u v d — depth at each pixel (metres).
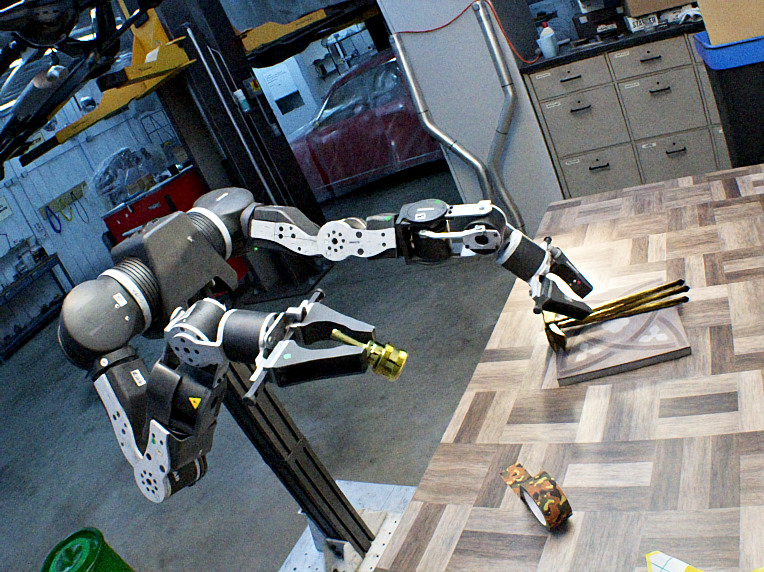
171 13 3.221
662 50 2.199
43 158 8.322
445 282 3.097
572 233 1.154
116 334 0.638
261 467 2.243
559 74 2.495
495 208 0.765
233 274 0.823
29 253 7.964
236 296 4.511
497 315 2.554
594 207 1.221
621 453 0.595
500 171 2.772
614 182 2.676
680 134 2.381
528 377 0.802
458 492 0.659
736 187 1.004
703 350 0.672
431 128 2.806
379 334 2.880
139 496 2.381
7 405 4.809
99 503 2.450
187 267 0.751
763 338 0.627
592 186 2.743
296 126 10.444
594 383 0.725
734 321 0.686
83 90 9.105
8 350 7.385
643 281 0.881
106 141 9.527
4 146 3.139
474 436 0.740
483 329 2.499
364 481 1.920
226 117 3.582
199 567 1.796
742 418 0.540
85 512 2.416
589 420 0.668
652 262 0.918
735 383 0.591
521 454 0.671
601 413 0.669
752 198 0.937
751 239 0.828
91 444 3.124
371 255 0.785
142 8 1.898
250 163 3.730
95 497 2.518
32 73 6.693
